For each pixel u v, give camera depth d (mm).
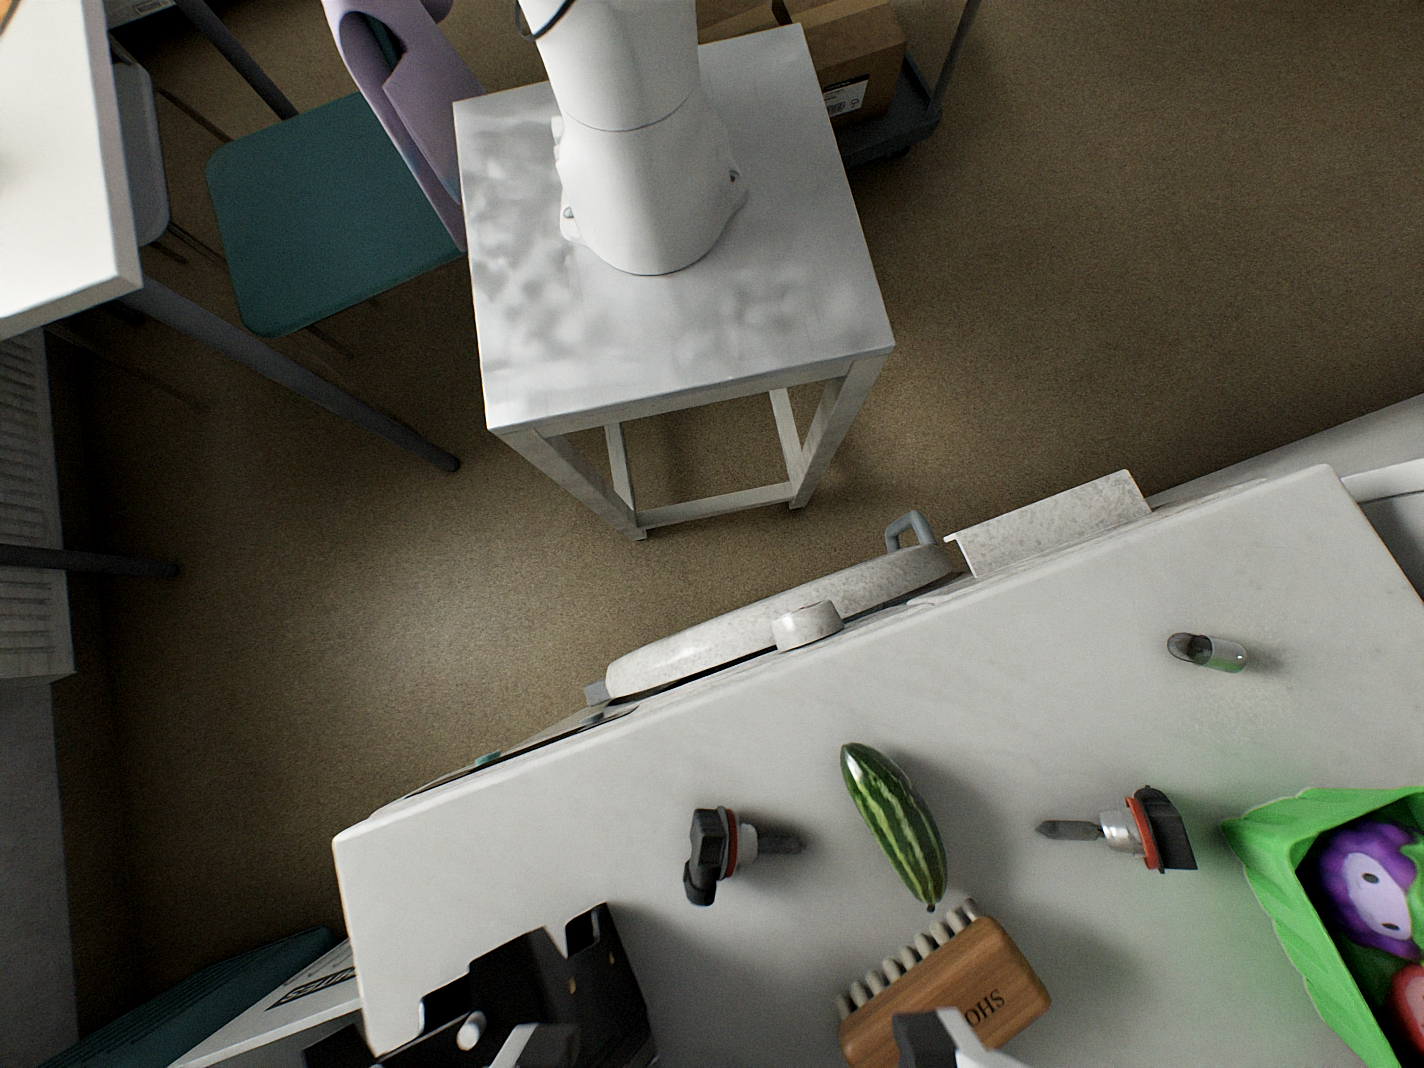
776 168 533
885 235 1294
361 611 1200
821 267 507
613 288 519
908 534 1144
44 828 1029
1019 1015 226
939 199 1303
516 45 1503
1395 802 228
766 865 277
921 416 1195
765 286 508
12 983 921
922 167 1325
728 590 1149
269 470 1289
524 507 1222
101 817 1114
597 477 773
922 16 1418
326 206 878
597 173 431
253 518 1267
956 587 357
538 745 339
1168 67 1331
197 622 1224
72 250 533
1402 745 267
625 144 396
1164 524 298
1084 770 275
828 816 279
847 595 484
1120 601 290
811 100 547
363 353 1336
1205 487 699
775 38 566
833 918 270
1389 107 1264
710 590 1152
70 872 1039
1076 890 264
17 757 1029
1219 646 268
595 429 1248
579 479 689
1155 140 1292
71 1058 793
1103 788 273
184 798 1145
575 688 1131
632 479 1216
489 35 1517
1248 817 261
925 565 534
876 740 285
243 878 1103
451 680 1154
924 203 1304
